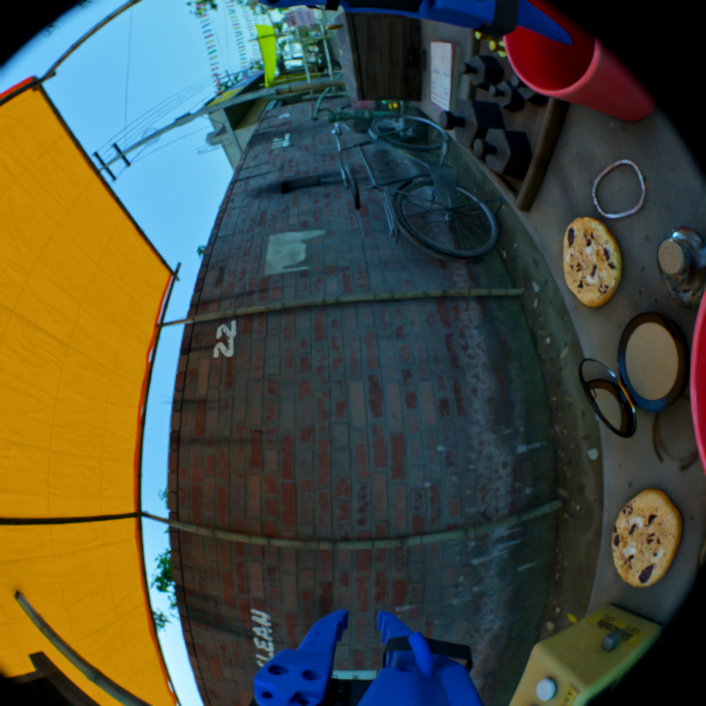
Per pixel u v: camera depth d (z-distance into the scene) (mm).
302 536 1113
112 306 1155
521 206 219
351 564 1028
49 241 649
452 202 1313
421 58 265
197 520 1211
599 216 114
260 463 1268
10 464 468
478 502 1017
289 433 1299
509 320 1279
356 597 959
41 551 475
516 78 89
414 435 1191
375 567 1005
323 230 1725
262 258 1724
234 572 1087
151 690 537
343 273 1560
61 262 753
